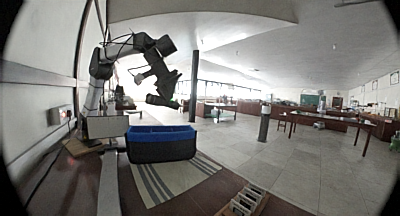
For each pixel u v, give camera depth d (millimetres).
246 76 9270
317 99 10828
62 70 452
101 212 152
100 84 413
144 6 1378
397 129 1574
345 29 1548
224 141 2795
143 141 384
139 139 378
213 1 1510
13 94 150
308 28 2019
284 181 1296
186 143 445
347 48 2163
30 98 225
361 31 1358
